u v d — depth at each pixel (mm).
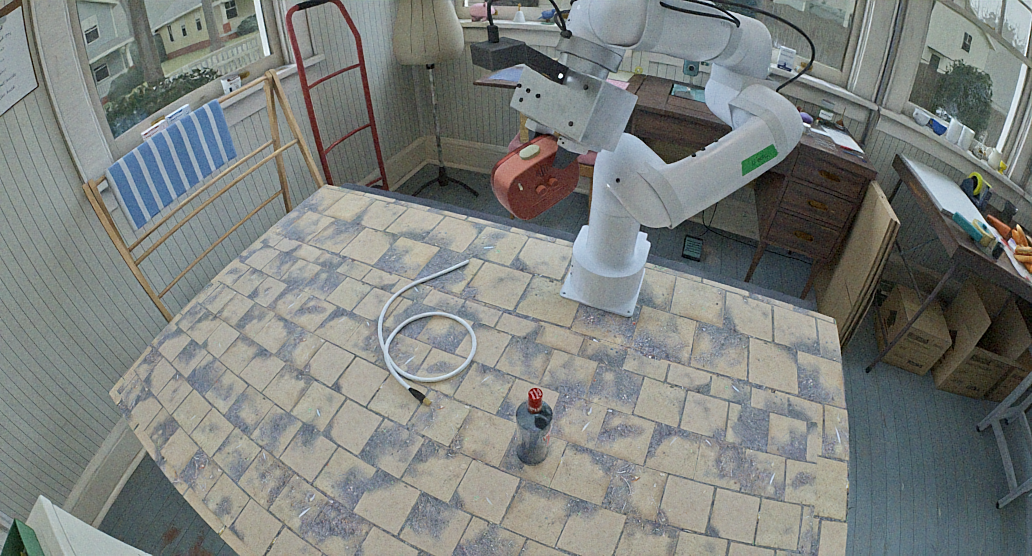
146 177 736
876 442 1090
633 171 478
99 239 826
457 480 471
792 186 1283
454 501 450
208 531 902
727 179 439
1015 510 595
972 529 670
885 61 1099
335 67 1615
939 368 1208
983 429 947
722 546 389
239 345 614
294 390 557
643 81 1608
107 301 891
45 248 625
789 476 444
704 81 1611
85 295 800
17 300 533
